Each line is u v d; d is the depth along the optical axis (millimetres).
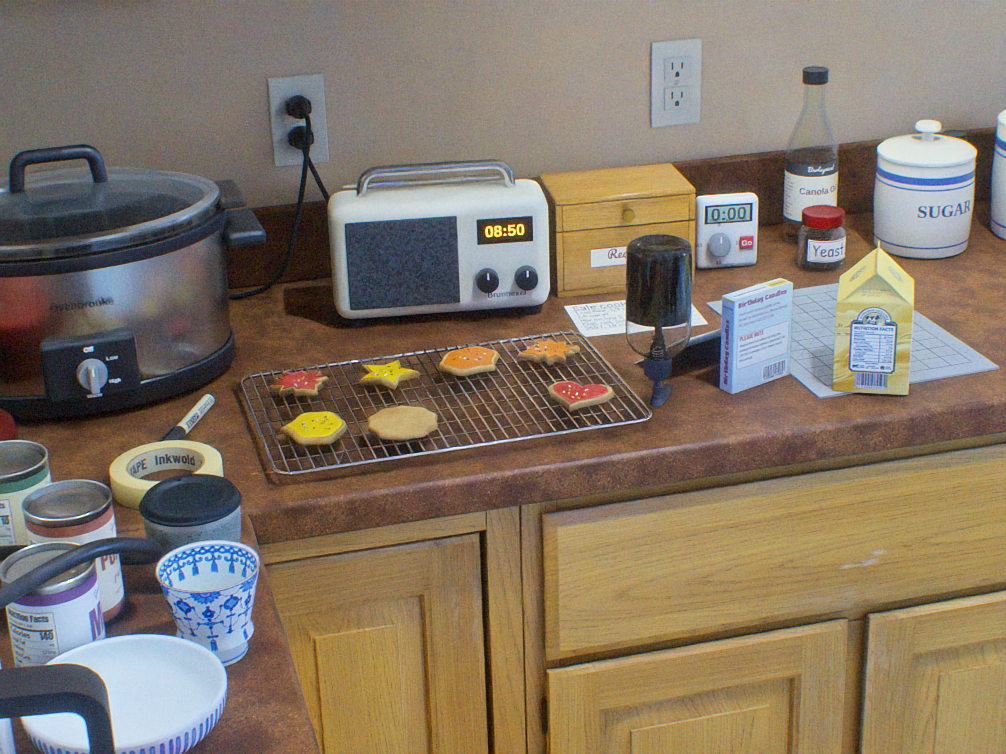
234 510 1594
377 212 2109
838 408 1921
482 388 1997
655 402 1939
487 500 1811
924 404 1924
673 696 1982
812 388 1964
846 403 1932
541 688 1956
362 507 1778
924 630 2036
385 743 1937
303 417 1878
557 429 1895
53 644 1422
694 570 1923
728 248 2296
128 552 1467
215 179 2267
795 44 2401
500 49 2299
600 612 1913
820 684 2027
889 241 2341
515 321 2176
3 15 2126
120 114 2205
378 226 2110
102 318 1907
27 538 1611
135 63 2187
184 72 2206
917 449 1964
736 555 1930
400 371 1981
